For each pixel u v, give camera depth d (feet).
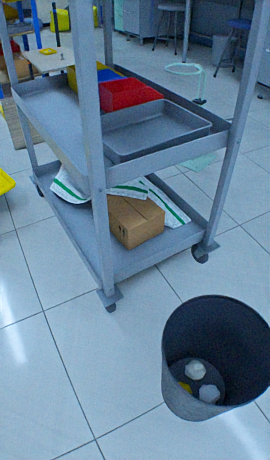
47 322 2.833
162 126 2.465
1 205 4.067
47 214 3.921
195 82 7.601
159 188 3.631
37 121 2.299
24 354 2.590
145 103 2.485
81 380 2.438
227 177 2.394
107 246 2.129
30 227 3.749
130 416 2.231
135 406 2.288
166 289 3.097
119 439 2.103
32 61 5.211
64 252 3.457
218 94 6.995
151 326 2.802
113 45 10.791
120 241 3.016
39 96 3.043
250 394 1.688
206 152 2.167
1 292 3.061
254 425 2.139
